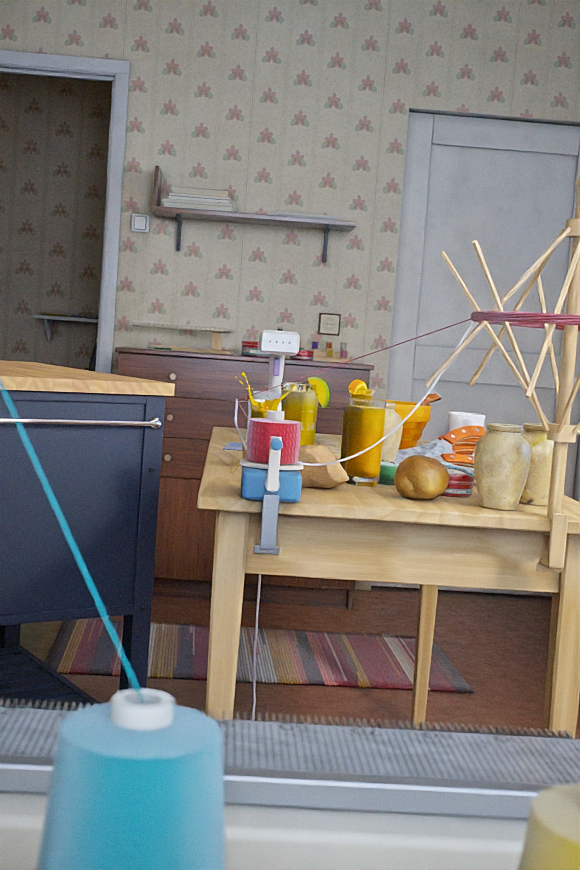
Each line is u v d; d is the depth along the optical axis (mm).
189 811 429
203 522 4299
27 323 6280
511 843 591
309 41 4544
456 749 705
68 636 3685
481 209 4702
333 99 4566
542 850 401
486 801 617
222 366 4256
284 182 4584
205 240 4588
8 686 2687
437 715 3178
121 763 420
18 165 6210
